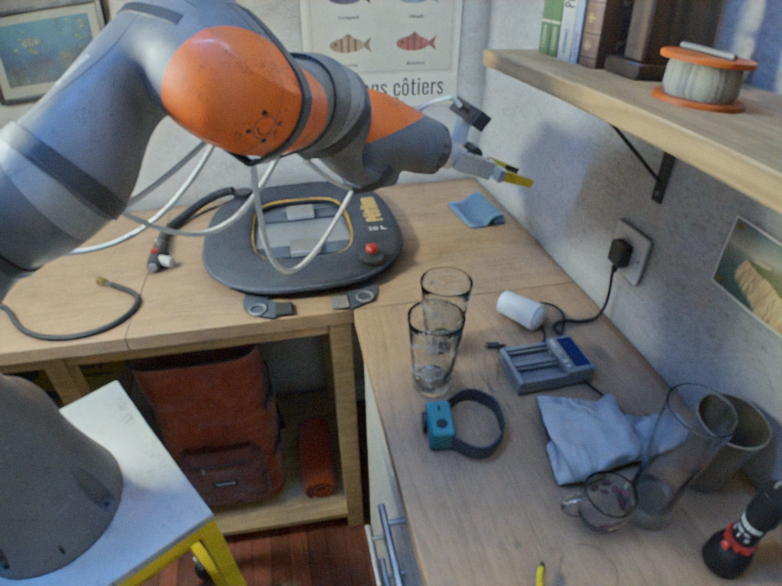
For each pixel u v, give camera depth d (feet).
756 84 1.630
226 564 2.373
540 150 3.360
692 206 2.065
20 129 1.301
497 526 1.759
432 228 3.755
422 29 3.760
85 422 2.549
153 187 1.740
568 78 1.532
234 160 4.089
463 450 1.998
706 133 1.038
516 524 1.763
